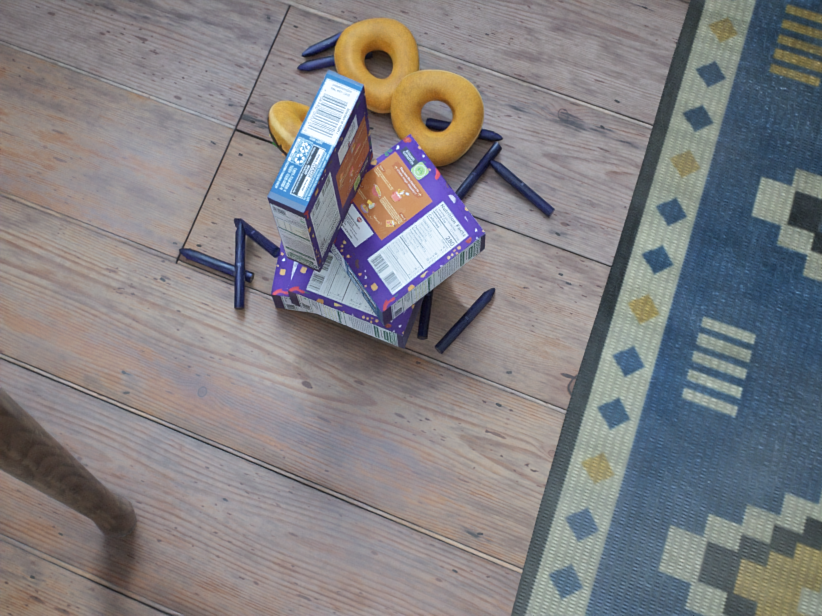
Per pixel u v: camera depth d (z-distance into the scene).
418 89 1.224
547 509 1.135
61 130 1.298
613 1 1.325
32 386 1.202
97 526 1.107
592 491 1.139
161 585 1.132
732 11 1.307
